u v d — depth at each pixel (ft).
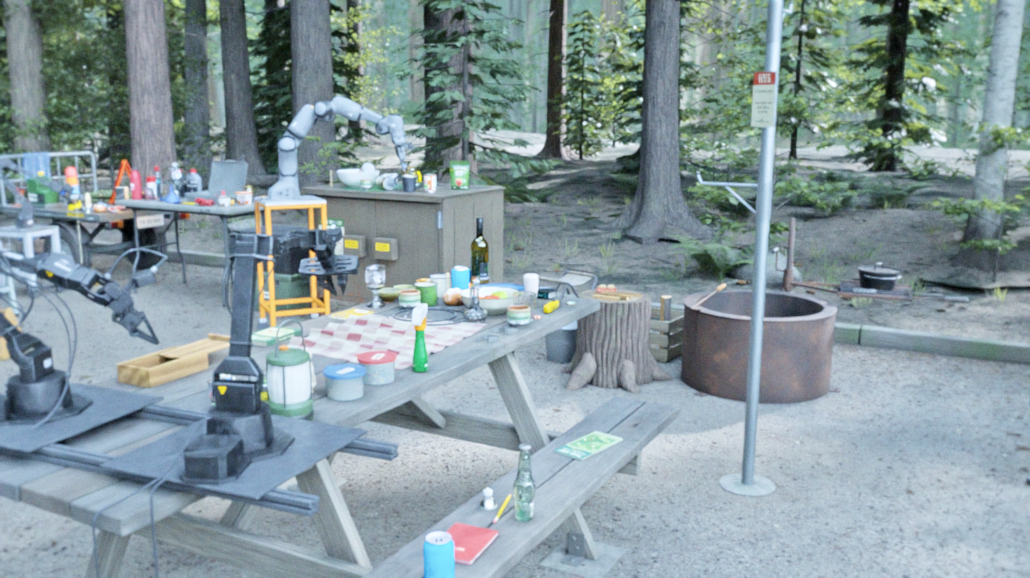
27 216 23.286
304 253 21.572
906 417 14.613
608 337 15.965
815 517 10.994
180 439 6.325
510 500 8.045
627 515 11.034
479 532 7.368
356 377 7.535
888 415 14.704
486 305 10.534
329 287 7.718
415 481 12.001
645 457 12.873
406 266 19.063
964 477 12.237
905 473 12.360
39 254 23.529
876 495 11.649
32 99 42.203
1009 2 23.350
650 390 15.908
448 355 8.956
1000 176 24.156
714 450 13.152
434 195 18.357
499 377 10.085
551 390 15.864
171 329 20.039
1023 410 14.958
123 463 5.895
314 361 8.717
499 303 10.539
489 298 10.644
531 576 9.574
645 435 9.667
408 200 18.611
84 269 6.719
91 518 5.513
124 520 5.393
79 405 6.939
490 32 28.367
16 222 23.321
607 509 11.196
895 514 11.105
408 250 18.968
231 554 7.678
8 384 6.718
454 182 19.572
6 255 6.646
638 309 15.911
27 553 10.013
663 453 13.026
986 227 24.357
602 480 8.638
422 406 10.226
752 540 10.413
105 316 21.286
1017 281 23.888
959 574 9.677
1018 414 14.789
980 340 18.033
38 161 26.634
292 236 6.875
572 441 9.479
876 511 11.184
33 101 42.241
